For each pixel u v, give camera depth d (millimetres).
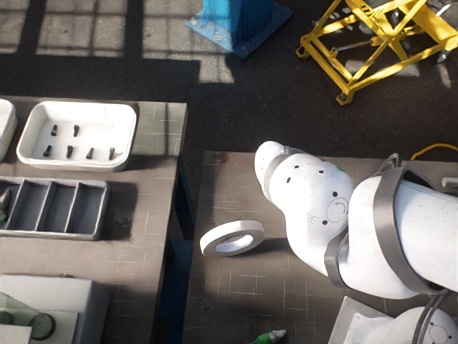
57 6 2549
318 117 2116
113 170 914
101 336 746
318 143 2038
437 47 2149
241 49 2329
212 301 835
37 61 2324
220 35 2386
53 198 891
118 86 2229
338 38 2394
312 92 2198
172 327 1430
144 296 791
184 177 1233
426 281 412
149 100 2180
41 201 888
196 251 887
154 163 937
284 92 2199
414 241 365
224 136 2063
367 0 1600
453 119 2103
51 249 839
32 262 826
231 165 991
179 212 1384
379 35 2117
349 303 819
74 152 949
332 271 456
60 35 2424
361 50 2346
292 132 2072
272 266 869
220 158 1001
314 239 475
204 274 862
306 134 2065
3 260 828
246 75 2260
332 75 2085
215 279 857
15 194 897
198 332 806
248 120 2111
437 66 2282
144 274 812
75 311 670
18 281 695
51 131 963
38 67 2301
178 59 2323
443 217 355
